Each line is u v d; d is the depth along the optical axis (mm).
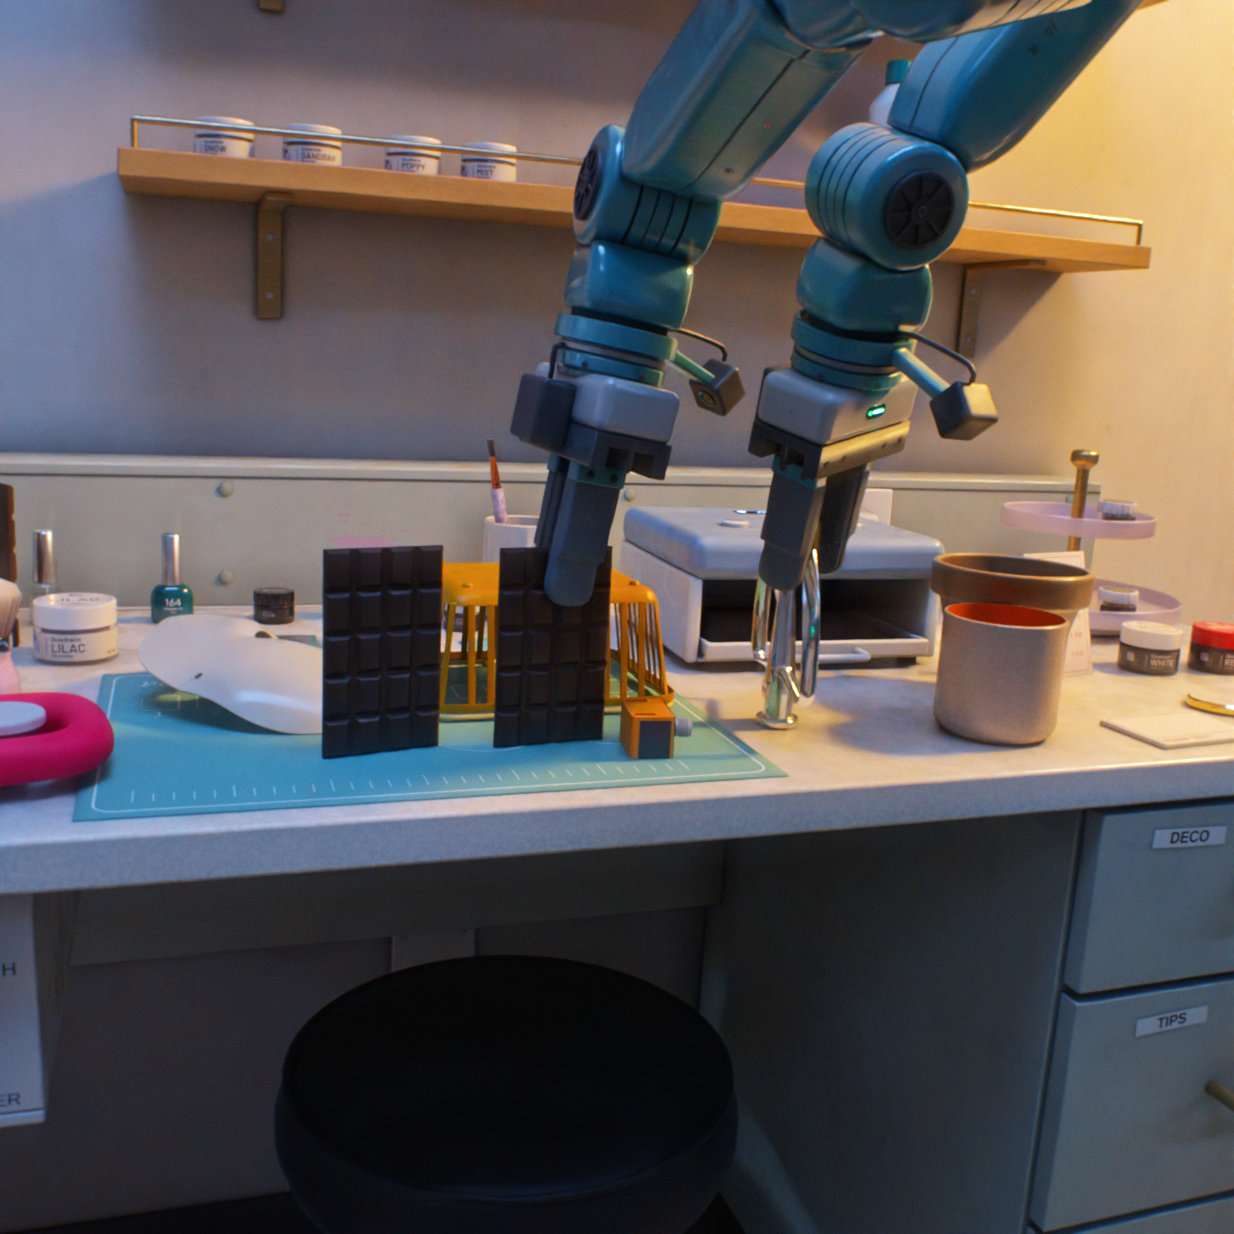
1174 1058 864
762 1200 1276
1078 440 1448
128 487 1054
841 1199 1120
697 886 1348
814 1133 1168
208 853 615
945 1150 964
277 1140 897
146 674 872
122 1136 1252
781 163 1263
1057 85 656
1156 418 1477
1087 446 1453
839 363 700
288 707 761
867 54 1268
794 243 1229
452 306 1188
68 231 1070
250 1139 1297
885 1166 1048
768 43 539
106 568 1061
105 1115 1241
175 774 680
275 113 1103
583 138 1194
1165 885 827
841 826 731
